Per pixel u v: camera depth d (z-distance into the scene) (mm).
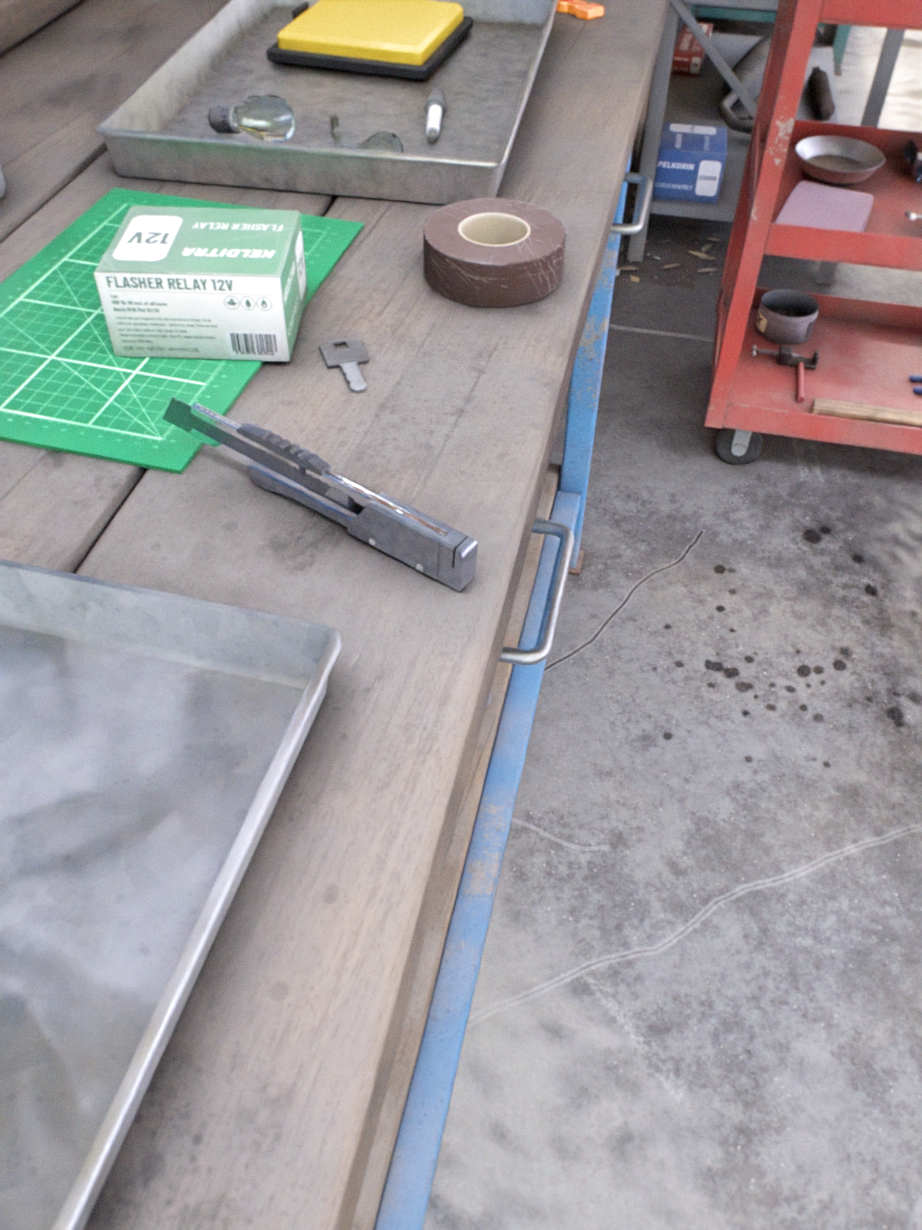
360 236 674
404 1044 966
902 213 1651
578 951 1223
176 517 479
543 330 597
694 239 2481
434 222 628
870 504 1803
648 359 2114
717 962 1216
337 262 649
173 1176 286
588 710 1476
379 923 340
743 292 1602
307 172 703
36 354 567
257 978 326
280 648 400
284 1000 321
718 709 1481
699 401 2013
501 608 445
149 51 910
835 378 1885
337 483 458
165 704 399
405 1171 909
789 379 1881
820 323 2018
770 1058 1140
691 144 2254
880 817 1358
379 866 354
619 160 765
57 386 546
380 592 446
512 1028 1159
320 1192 284
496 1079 1120
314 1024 316
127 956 328
